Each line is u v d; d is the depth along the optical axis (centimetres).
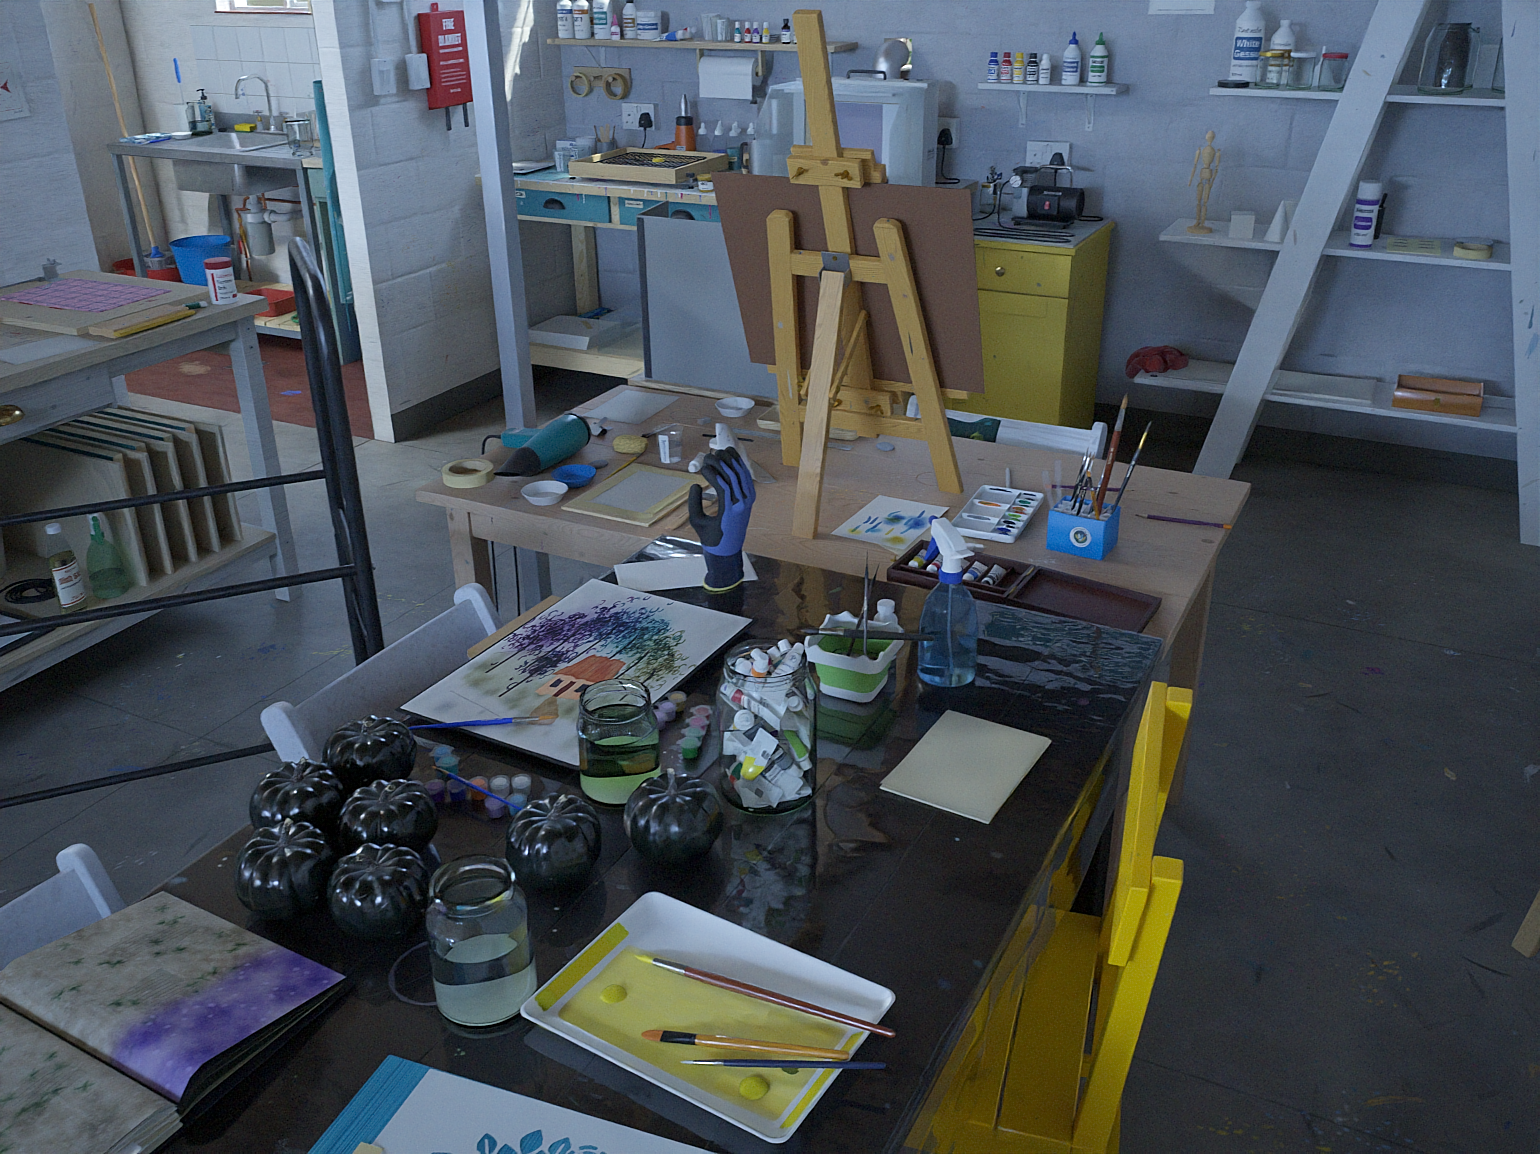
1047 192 460.4
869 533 249.7
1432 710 329.8
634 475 276.2
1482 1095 222.1
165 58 660.7
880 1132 123.3
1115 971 188.9
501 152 278.4
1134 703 194.8
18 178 371.1
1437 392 417.1
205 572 363.1
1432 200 429.5
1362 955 252.5
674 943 145.7
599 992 139.0
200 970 139.6
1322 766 308.8
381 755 168.2
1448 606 379.1
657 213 330.4
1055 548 241.8
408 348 508.1
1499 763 308.8
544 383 576.2
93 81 655.0
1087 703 190.2
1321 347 462.9
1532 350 394.1
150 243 700.7
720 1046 131.0
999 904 151.7
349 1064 131.6
